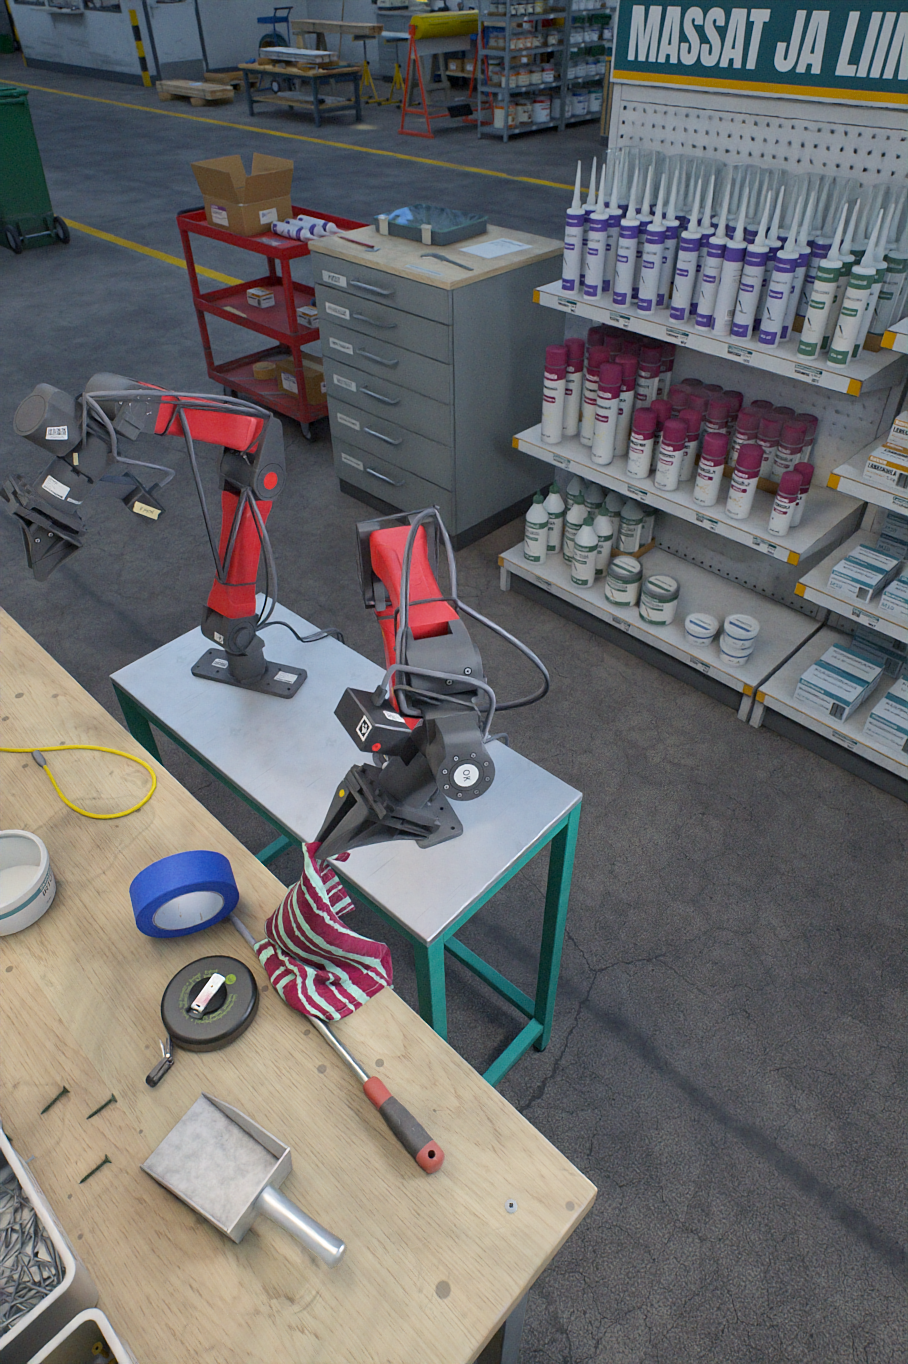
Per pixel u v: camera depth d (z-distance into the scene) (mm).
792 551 2202
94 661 2804
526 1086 1750
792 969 1940
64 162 9289
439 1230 778
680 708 2601
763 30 1995
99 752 1244
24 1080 885
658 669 2739
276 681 1456
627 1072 1769
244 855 1102
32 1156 818
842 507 2370
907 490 1948
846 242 1929
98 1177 814
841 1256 1518
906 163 1937
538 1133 841
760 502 2395
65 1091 870
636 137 2350
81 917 1033
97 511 3545
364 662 1507
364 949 945
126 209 7604
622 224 2214
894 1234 1543
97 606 3036
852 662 2394
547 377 2550
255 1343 717
